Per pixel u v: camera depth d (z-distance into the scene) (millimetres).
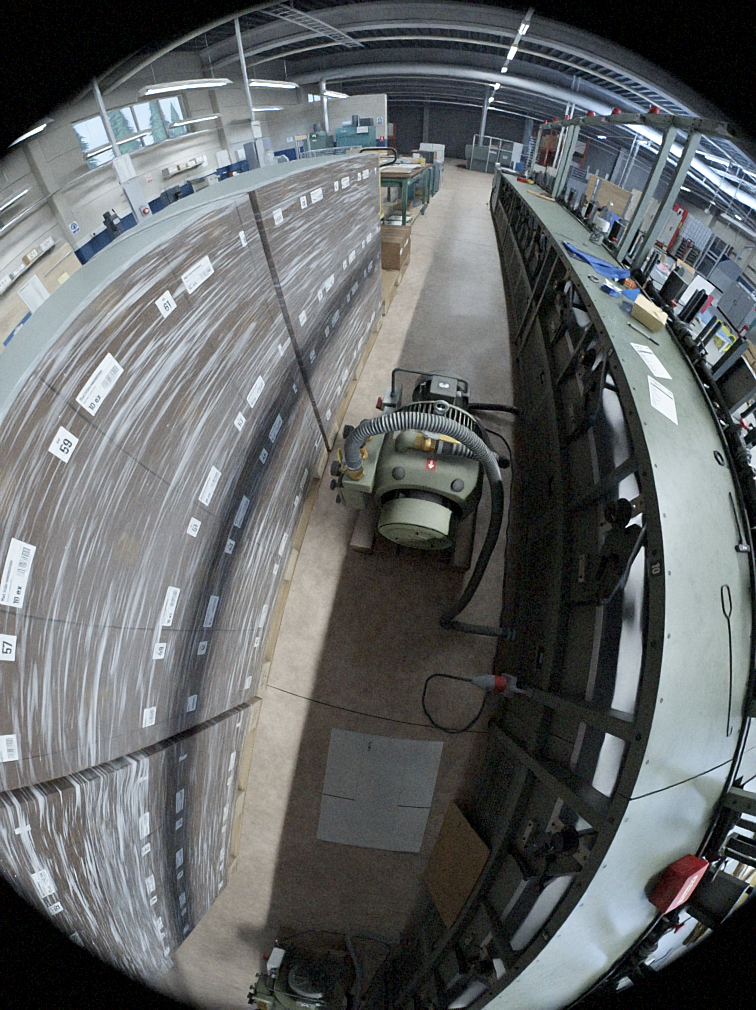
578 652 732
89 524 312
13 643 161
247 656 918
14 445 164
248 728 966
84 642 296
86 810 178
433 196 3769
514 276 1995
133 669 407
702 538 425
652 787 257
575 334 1135
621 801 272
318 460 1351
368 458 940
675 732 293
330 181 597
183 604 575
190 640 605
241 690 894
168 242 276
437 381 1025
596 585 727
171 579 529
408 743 1040
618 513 631
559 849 338
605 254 1004
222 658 762
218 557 706
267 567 1011
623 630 685
